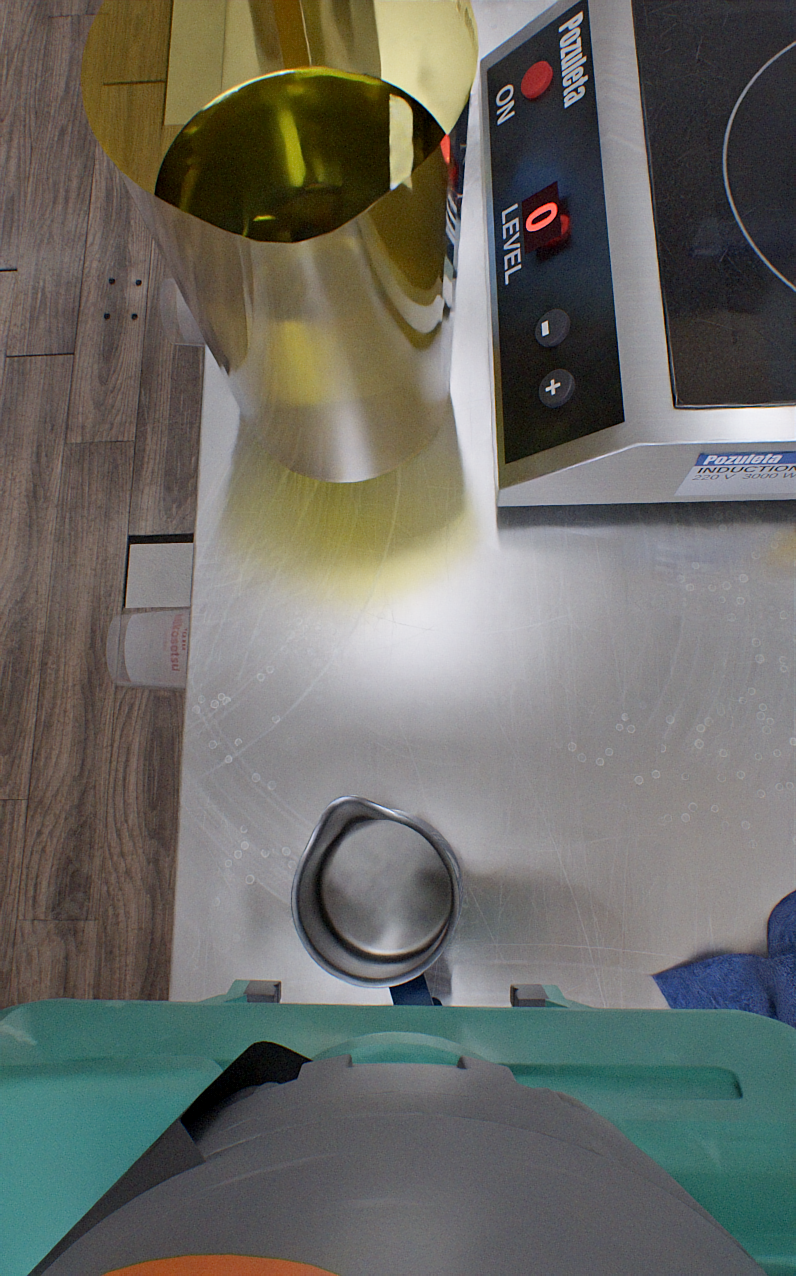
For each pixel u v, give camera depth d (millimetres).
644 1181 84
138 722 1341
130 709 1347
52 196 1611
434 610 530
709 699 507
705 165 476
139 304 1538
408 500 550
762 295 453
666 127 484
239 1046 186
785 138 477
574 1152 83
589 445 459
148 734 1335
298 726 517
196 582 544
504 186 539
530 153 529
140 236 1576
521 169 531
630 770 499
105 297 1547
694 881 481
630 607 524
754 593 522
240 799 508
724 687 508
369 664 524
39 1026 194
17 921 1274
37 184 1621
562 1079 177
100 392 1497
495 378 515
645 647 517
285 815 504
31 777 1329
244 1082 119
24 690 1365
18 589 1410
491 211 544
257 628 534
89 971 1250
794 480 482
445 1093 93
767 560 527
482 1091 96
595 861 487
